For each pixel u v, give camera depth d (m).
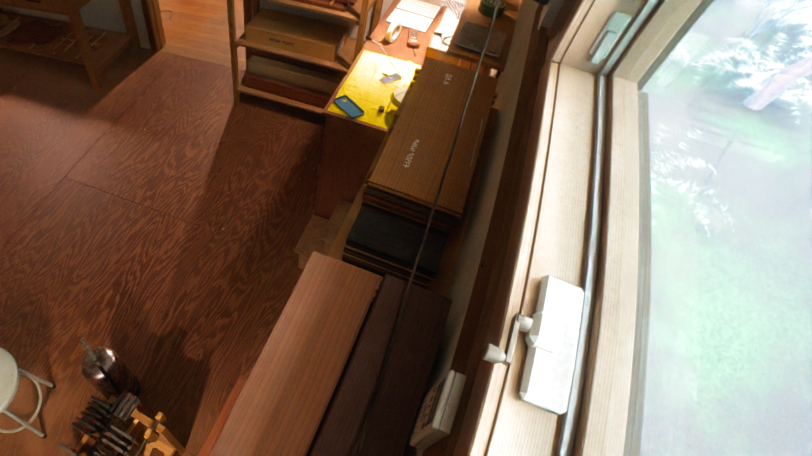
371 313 0.757
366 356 0.721
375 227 0.983
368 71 2.163
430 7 2.461
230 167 3.080
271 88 3.209
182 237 2.812
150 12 3.470
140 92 3.511
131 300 2.613
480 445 0.395
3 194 3.043
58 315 2.578
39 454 2.205
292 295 0.769
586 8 0.586
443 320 0.747
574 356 0.417
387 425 0.669
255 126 3.271
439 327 0.742
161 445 2.156
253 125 3.277
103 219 2.899
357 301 0.761
